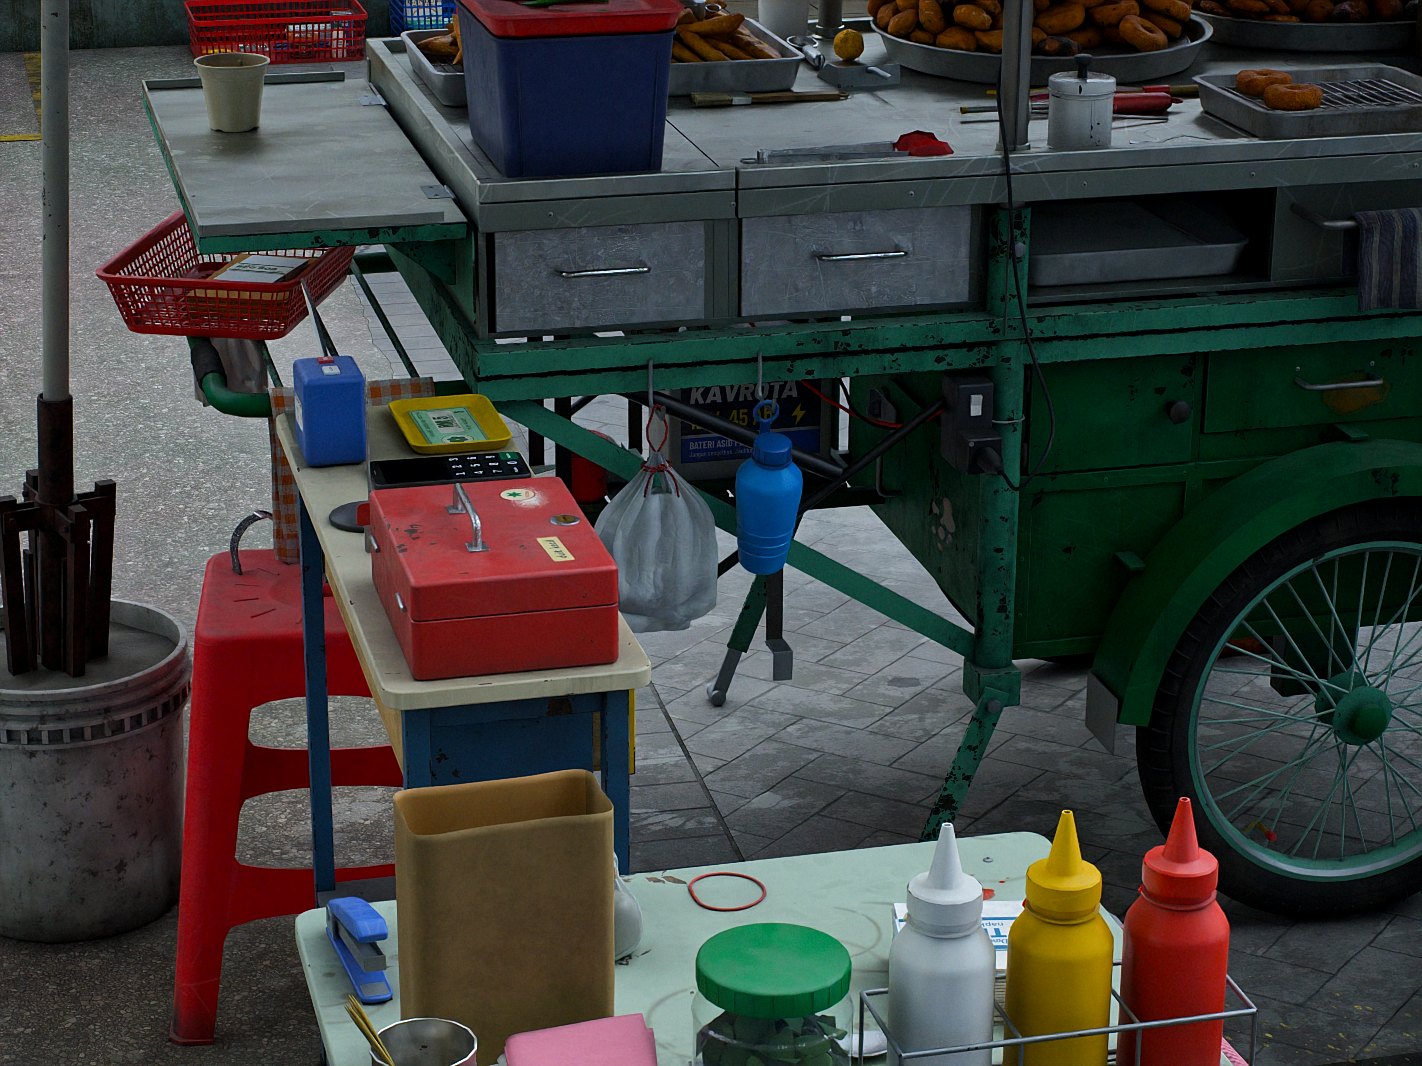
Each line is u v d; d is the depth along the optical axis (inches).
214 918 140.50
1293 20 162.66
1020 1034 79.15
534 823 78.26
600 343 136.86
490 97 135.19
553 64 132.25
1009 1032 79.60
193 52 363.55
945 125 145.62
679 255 137.82
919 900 77.18
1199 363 146.76
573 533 105.36
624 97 133.66
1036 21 157.67
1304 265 146.28
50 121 140.93
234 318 148.95
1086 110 138.97
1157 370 145.97
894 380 163.39
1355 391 149.03
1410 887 153.93
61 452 147.18
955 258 141.22
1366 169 141.92
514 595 101.71
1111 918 90.32
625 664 103.49
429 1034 76.51
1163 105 148.45
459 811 80.51
